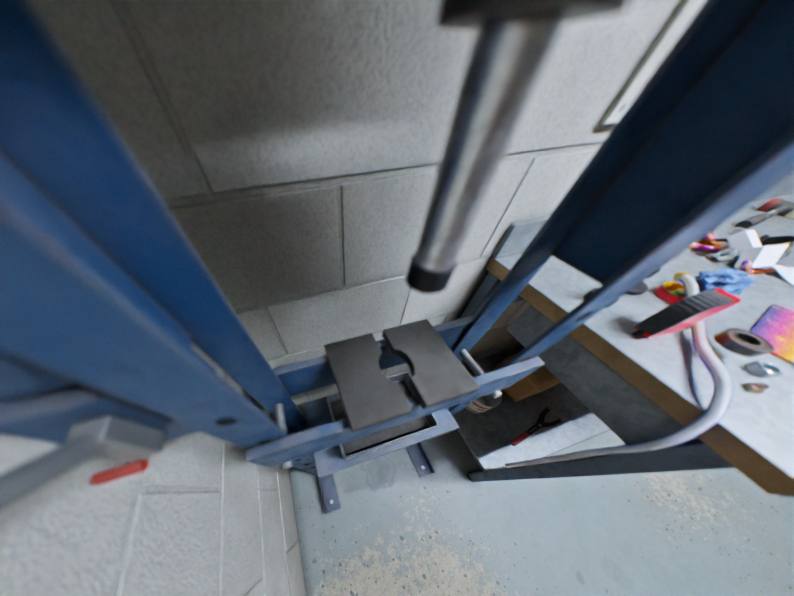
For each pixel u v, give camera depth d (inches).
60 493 8.39
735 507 37.77
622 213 10.13
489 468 36.47
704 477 40.59
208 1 8.01
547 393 44.23
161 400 6.32
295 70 9.90
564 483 40.78
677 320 14.70
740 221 25.98
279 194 13.58
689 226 7.40
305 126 11.48
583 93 14.08
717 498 38.62
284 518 32.85
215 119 10.35
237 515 20.31
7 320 3.37
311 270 18.71
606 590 32.42
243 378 14.14
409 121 12.60
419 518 38.32
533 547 35.57
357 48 9.92
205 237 14.26
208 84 9.49
